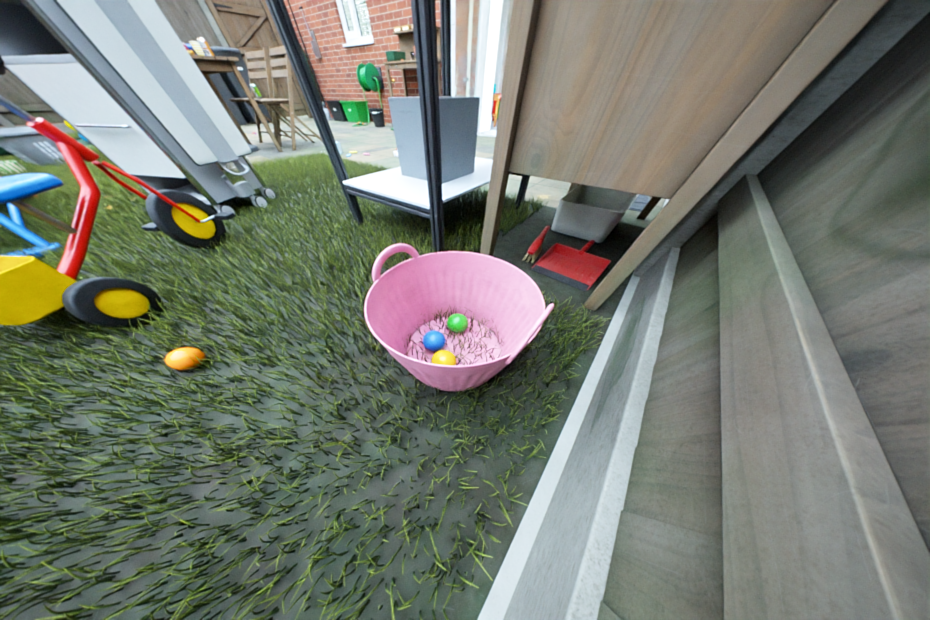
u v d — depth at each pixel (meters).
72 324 0.653
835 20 0.248
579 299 0.746
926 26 0.318
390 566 0.330
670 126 0.383
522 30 0.392
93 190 0.654
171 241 1.004
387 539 0.350
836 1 0.244
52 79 0.789
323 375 0.550
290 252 0.911
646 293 0.631
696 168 0.390
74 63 0.734
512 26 0.396
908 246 0.174
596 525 0.256
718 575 0.153
